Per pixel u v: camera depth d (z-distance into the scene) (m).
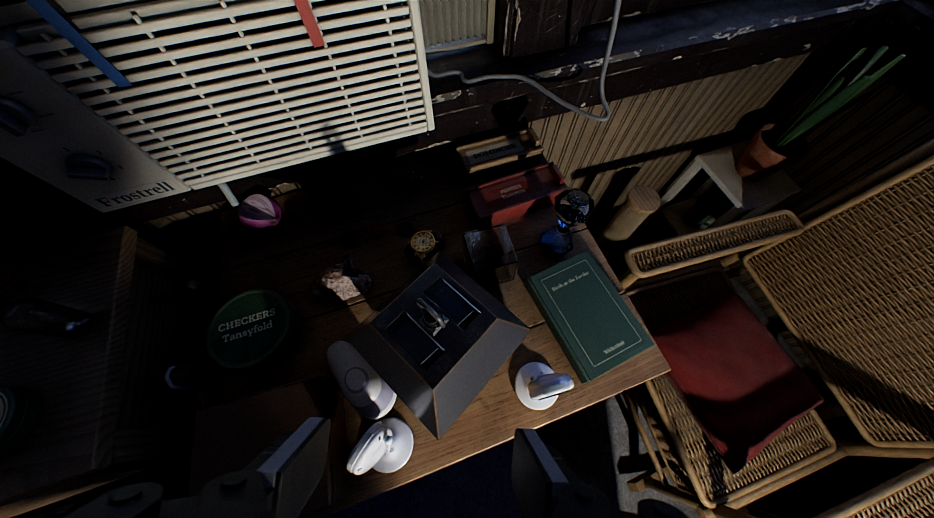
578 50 0.583
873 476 0.818
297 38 0.333
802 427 0.776
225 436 0.398
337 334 0.530
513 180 0.626
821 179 0.992
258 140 0.402
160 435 0.465
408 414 0.477
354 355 0.460
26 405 0.375
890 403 0.670
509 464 1.073
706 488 0.704
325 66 0.354
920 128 0.766
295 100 0.376
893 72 0.769
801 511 0.852
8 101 0.280
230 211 0.638
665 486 0.873
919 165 0.587
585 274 0.546
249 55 0.320
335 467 0.402
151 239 0.645
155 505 0.065
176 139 0.366
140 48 0.286
